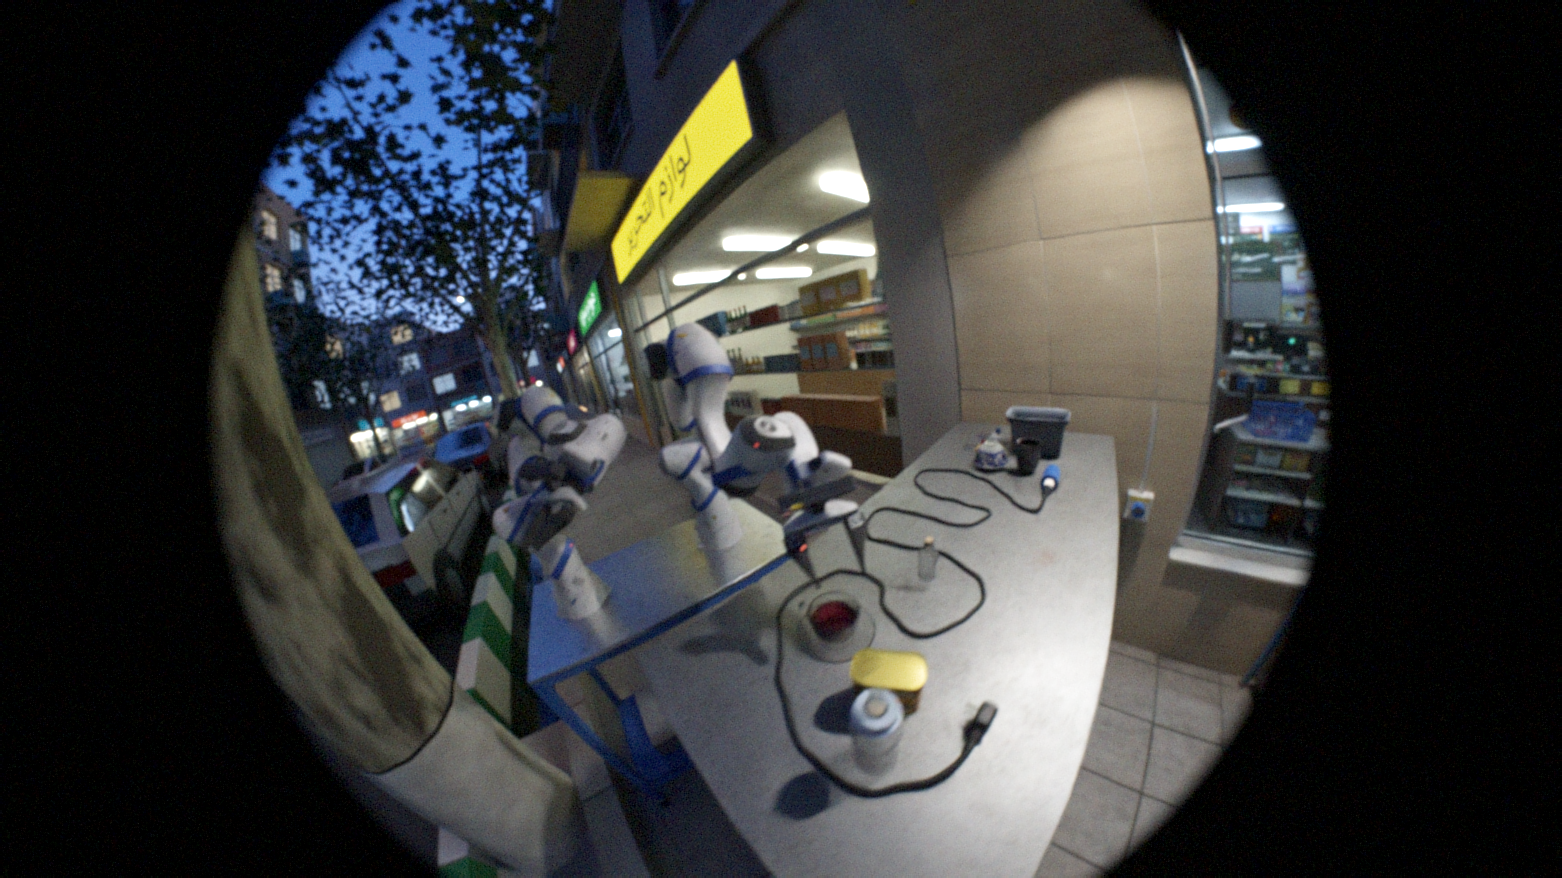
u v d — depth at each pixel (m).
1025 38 0.594
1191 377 0.624
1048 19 0.502
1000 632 0.414
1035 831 0.151
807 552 0.487
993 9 0.601
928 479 0.954
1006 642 0.393
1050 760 0.213
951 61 0.823
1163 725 0.524
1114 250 0.719
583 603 0.790
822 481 0.554
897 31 0.891
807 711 0.381
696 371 0.649
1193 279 0.544
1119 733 0.603
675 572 0.951
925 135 1.057
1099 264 0.775
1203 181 0.414
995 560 0.567
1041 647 0.359
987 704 0.293
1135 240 0.653
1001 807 0.190
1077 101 0.596
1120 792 0.428
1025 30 0.577
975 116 0.877
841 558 0.709
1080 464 0.774
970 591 0.516
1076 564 0.473
